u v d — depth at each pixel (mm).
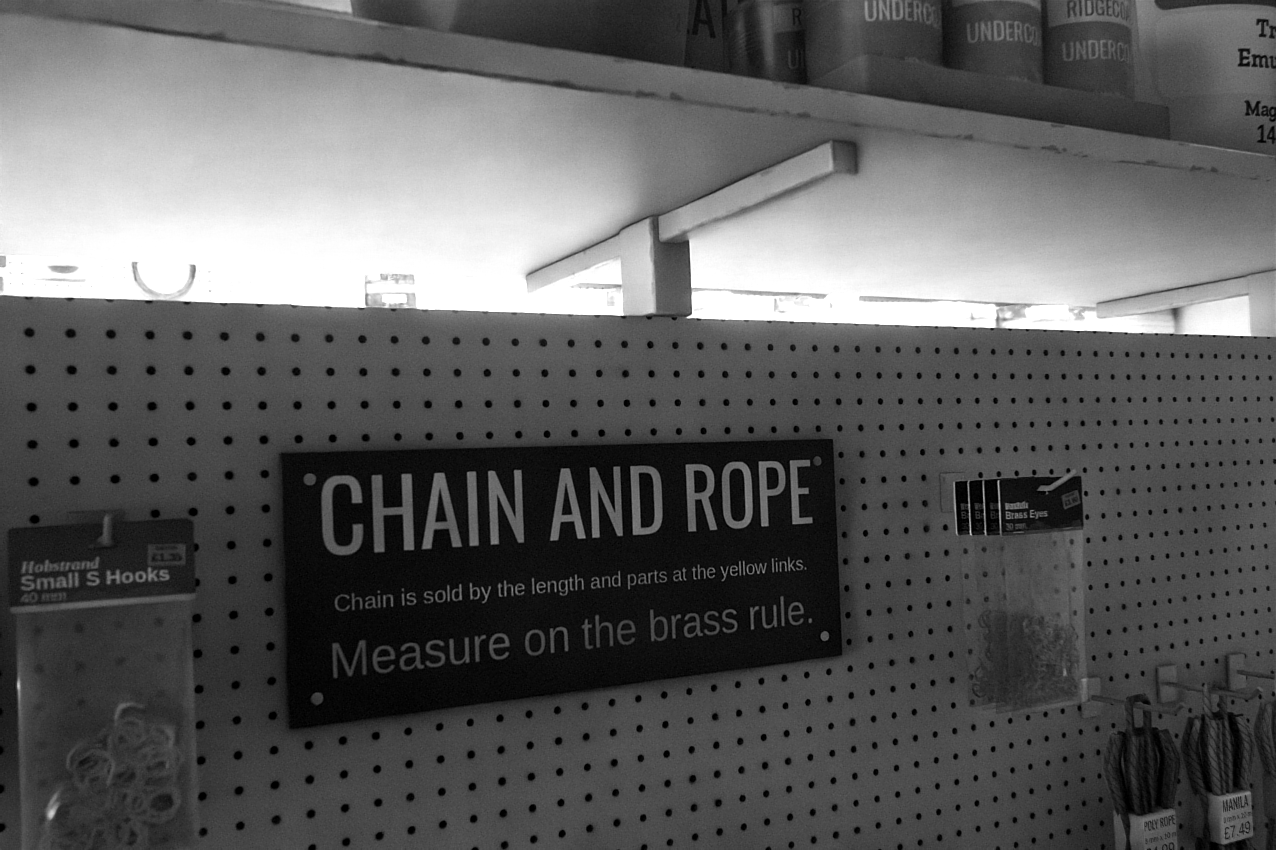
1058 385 1212
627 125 736
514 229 1029
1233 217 1100
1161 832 1143
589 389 958
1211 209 1060
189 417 812
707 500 997
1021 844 1164
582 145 776
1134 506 1259
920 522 1118
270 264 1146
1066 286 1502
